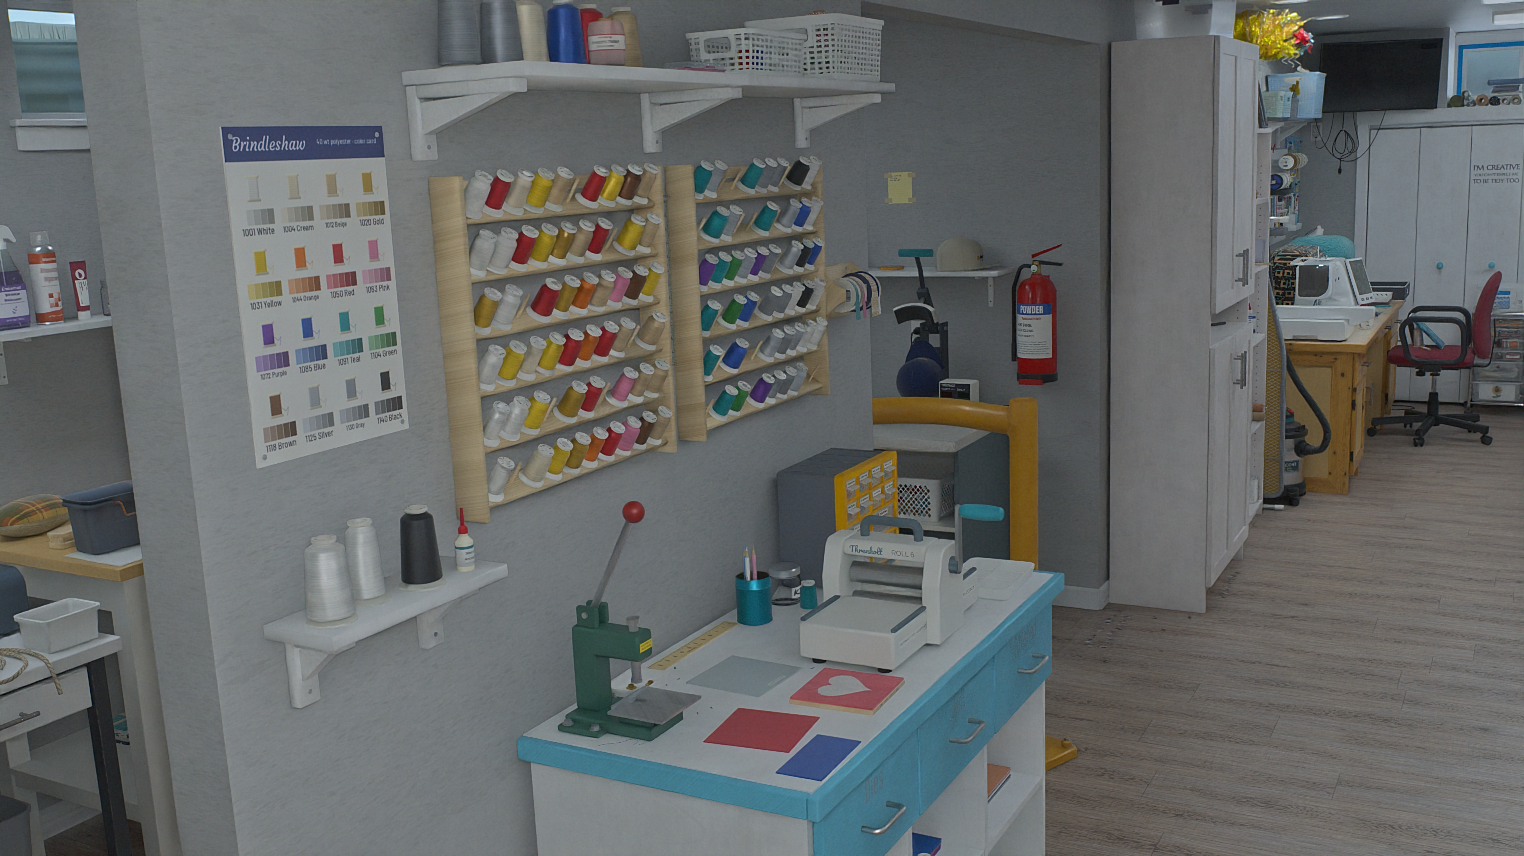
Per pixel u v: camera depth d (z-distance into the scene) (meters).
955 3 3.817
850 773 2.120
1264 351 6.572
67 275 3.873
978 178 5.363
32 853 3.758
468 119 2.127
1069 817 3.772
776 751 2.196
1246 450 5.866
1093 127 5.117
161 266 1.677
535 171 2.275
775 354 2.940
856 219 3.342
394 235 2.003
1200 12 5.538
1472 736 4.151
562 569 2.397
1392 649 4.884
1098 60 5.063
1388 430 8.474
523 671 2.318
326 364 1.900
